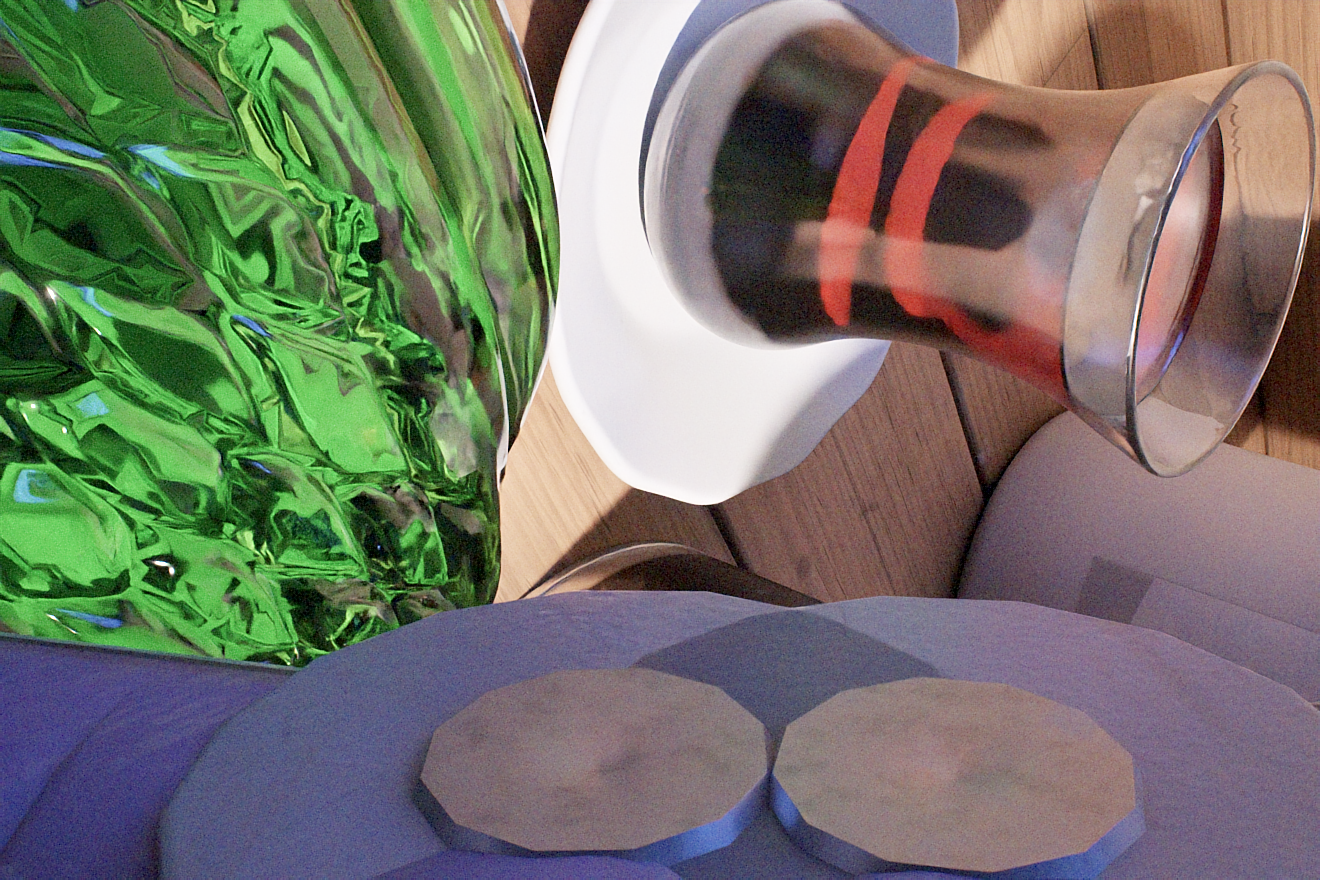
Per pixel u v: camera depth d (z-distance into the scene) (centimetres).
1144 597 33.9
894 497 33.6
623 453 23.4
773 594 25.7
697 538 28.4
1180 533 34.1
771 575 30.7
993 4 31.1
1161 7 36.9
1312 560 32.7
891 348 31.8
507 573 24.8
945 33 27.0
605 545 26.5
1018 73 32.6
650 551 26.7
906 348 32.2
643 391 24.5
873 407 31.9
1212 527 33.9
